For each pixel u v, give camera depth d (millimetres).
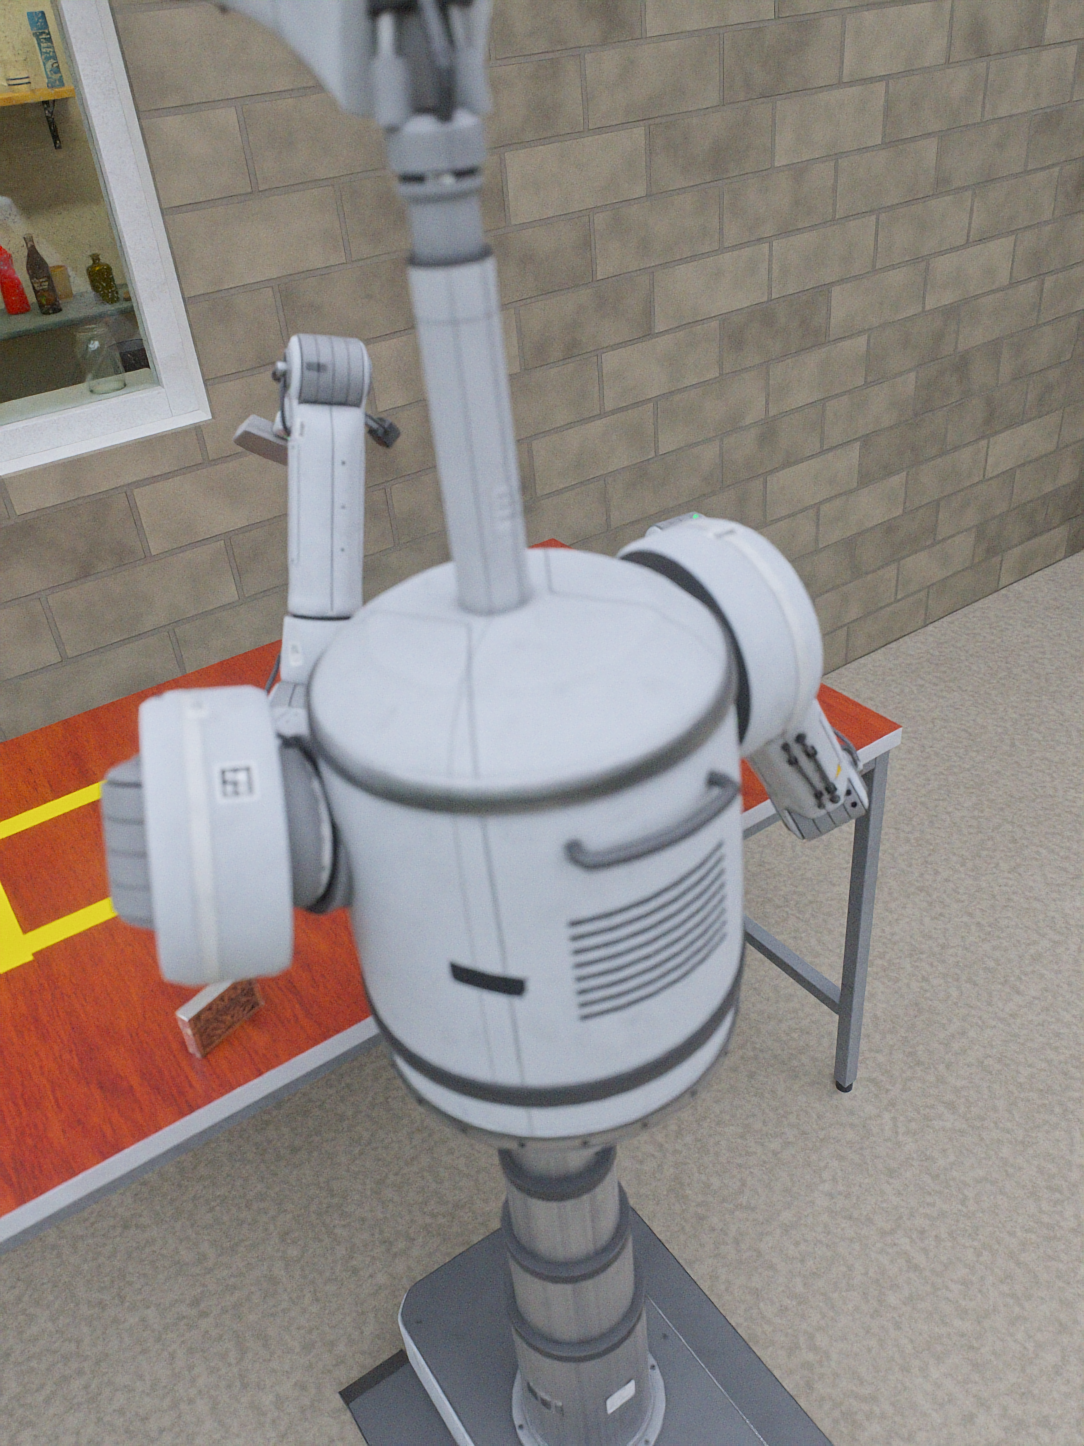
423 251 693
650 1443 1435
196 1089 1244
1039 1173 1968
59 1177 1166
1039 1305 1784
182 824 744
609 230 2283
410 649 784
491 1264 1655
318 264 1989
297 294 1991
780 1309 1811
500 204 2130
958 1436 1641
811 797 1274
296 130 1876
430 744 731
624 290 2363
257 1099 1277
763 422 2743
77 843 1618
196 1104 1228
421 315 714
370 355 2113
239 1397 1767
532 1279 1235
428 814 742
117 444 1943
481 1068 859
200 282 1893
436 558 2385
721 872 839
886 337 2854
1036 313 3144
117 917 1484
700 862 810
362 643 811
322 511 1178
